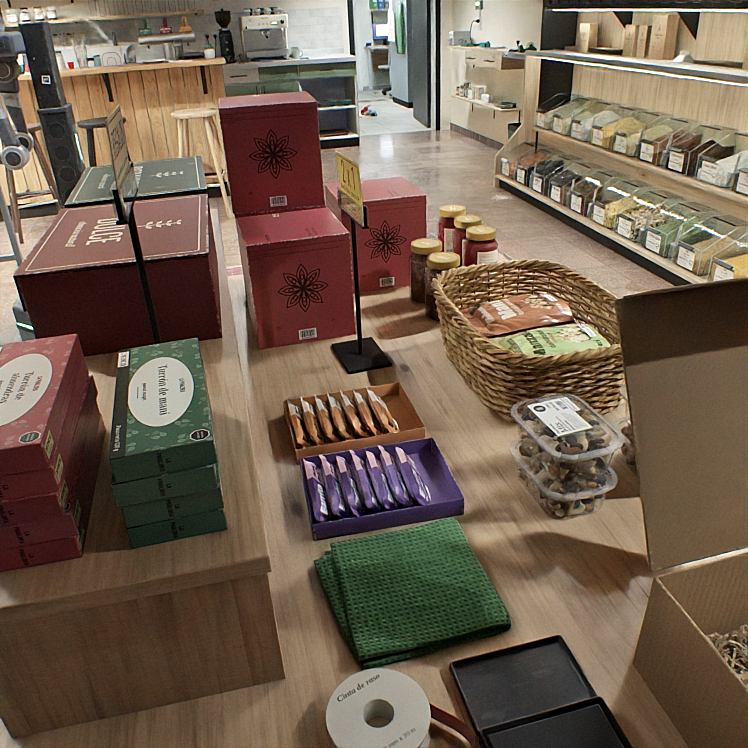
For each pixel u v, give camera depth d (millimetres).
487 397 960
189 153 4882
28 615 477
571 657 590
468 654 606
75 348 595
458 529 734
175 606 519
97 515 553
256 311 1133
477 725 541
